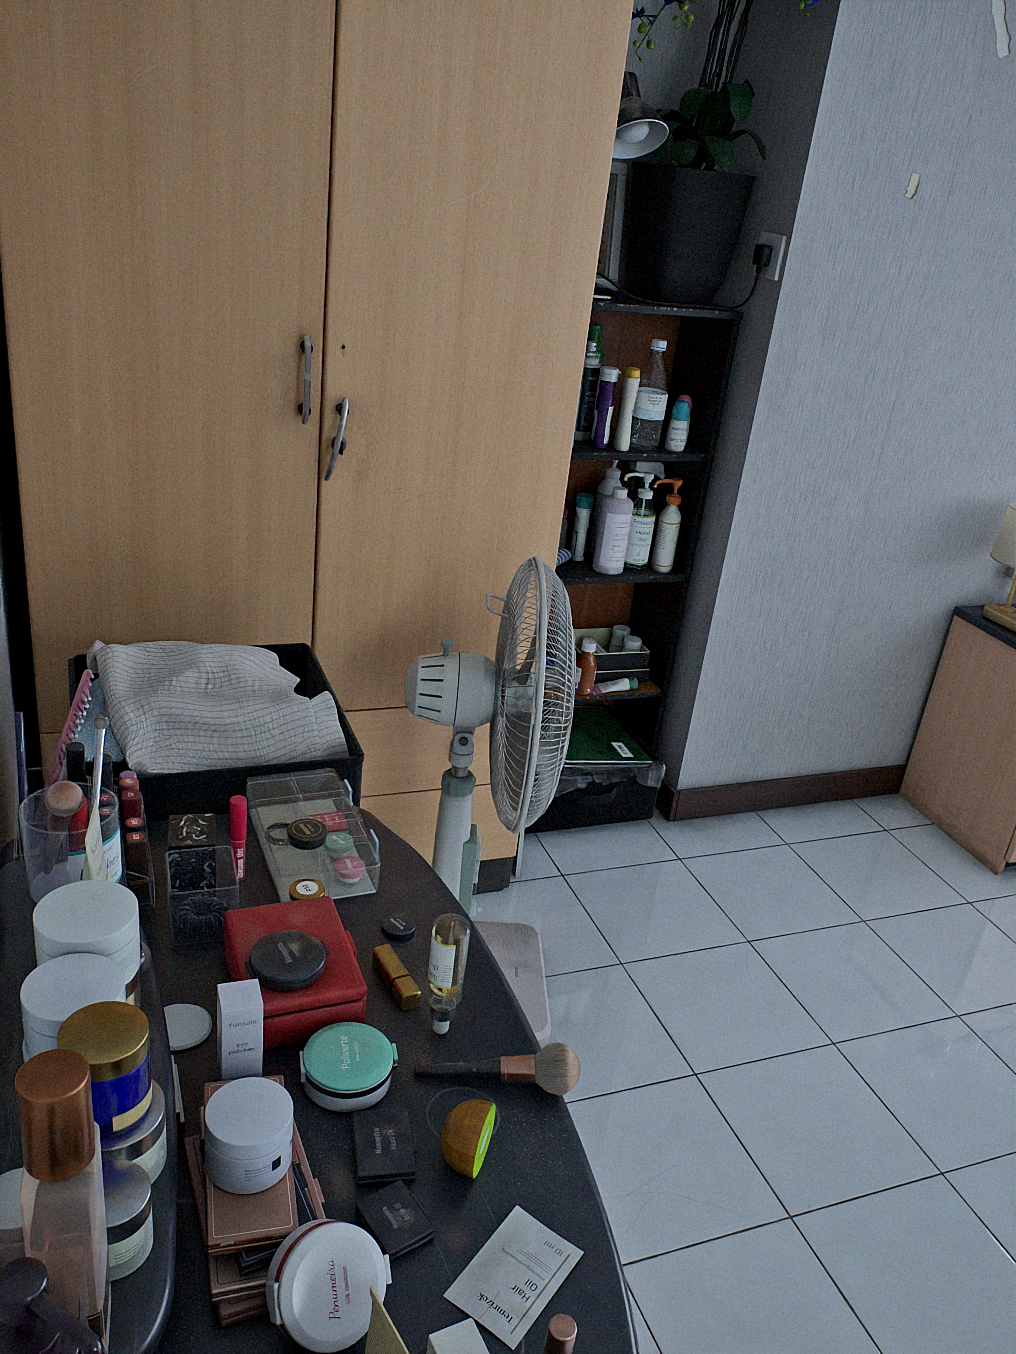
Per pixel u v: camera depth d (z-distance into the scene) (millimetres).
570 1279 782
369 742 2068
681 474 2494
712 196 2140
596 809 2583
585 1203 840
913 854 2685
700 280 2228
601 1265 795
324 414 1764
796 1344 1516
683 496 2491
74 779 1121
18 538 2181
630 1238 1637
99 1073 660
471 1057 962
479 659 1777
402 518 1890
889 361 2339
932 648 2771
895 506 2522
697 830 2674
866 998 2185
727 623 2500
